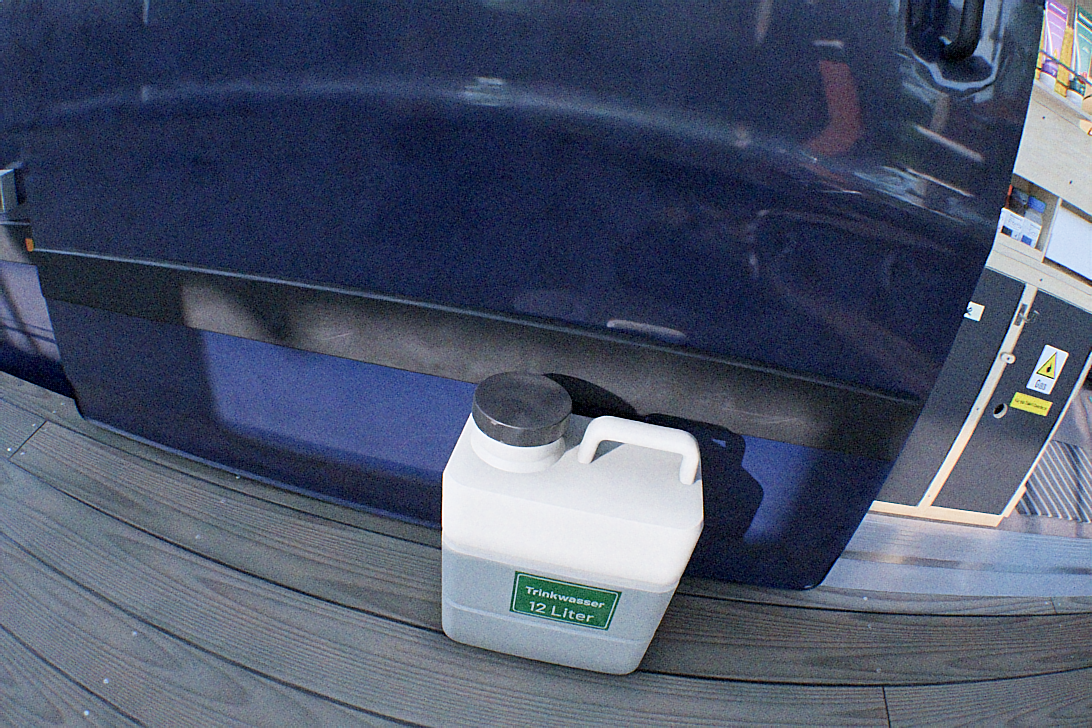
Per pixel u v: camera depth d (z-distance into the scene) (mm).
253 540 842
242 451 914
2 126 733
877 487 749
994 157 488
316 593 787
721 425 717
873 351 645
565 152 584
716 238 610
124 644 626
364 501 921
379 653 724
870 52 469
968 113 472
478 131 583
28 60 561
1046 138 634
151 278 732
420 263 679
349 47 549
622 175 590
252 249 700
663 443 606
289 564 820
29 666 530
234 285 717
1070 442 1415
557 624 693
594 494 599
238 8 528
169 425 919
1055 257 736
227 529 849
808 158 542
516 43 531
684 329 673
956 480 1004
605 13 502
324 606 770
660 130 555
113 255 730
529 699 699
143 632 653
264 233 685
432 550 892
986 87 449
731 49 501
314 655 701
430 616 790
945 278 578
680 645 793
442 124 583
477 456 624
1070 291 752
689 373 687
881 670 753
